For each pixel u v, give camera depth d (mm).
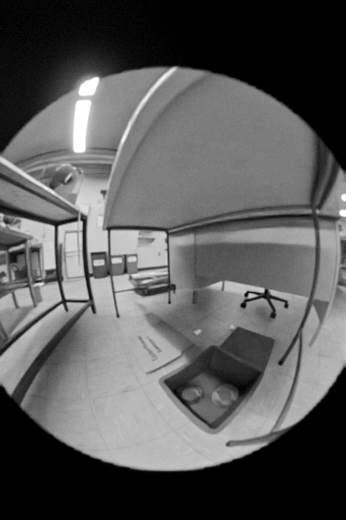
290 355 230
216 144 115
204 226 838
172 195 367
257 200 306
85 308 685
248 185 230
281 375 165
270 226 427
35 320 364
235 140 89
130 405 190
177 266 1191
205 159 167
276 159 85
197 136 103
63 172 398
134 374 346
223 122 57
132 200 387
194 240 946
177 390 259
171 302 1128
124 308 992
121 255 2516
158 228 940
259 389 167
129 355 459
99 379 277
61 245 1906
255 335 446
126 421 117
